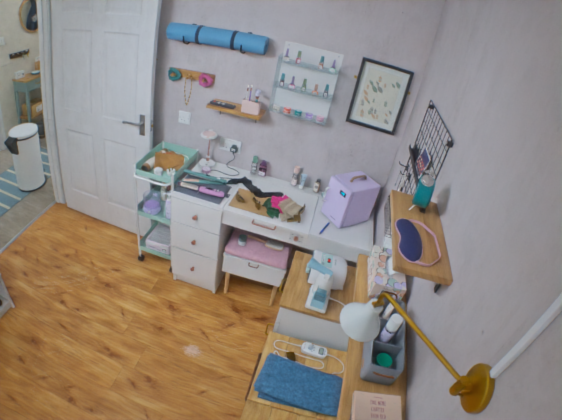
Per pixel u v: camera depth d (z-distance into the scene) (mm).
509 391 475
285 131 2270
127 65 2068
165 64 2193
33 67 3532
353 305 814
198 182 2215
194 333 2228
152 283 2487
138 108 2217
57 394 1638
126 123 2227
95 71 2141
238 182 2306
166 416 1730
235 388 1968
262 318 2431
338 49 1918
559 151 519
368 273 1278
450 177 1111
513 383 473
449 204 1062
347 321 790
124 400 1741
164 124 2439
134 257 2650
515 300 559
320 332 1797
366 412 798
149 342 2098
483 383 534
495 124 830
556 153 528
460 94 1168
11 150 2696
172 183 2156
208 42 1947
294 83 2085
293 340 1777
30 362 1736
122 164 2501
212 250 2271
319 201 2310
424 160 1391
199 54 2111
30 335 1879
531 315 494
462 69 1186
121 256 2628
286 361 1580
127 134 2348
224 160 2487
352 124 2142
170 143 2457
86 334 2020
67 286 2276
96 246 2651
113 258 2593
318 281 1731
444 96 1375
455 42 1327
